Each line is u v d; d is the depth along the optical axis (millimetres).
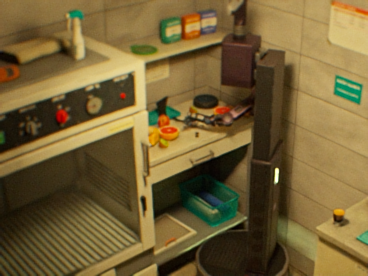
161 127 3208
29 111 2151
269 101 2798
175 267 3726
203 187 4043
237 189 3899
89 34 2933
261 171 2990
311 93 3163
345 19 2828
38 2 2633
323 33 2954
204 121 3168
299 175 3460
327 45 2967
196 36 3302
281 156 3203
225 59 2762
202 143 3223
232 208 3759
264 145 2925
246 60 2745
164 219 3737
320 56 3025
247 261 3306
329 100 3098
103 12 2936
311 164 3361
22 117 2138
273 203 3187
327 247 2615
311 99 3179
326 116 3153
